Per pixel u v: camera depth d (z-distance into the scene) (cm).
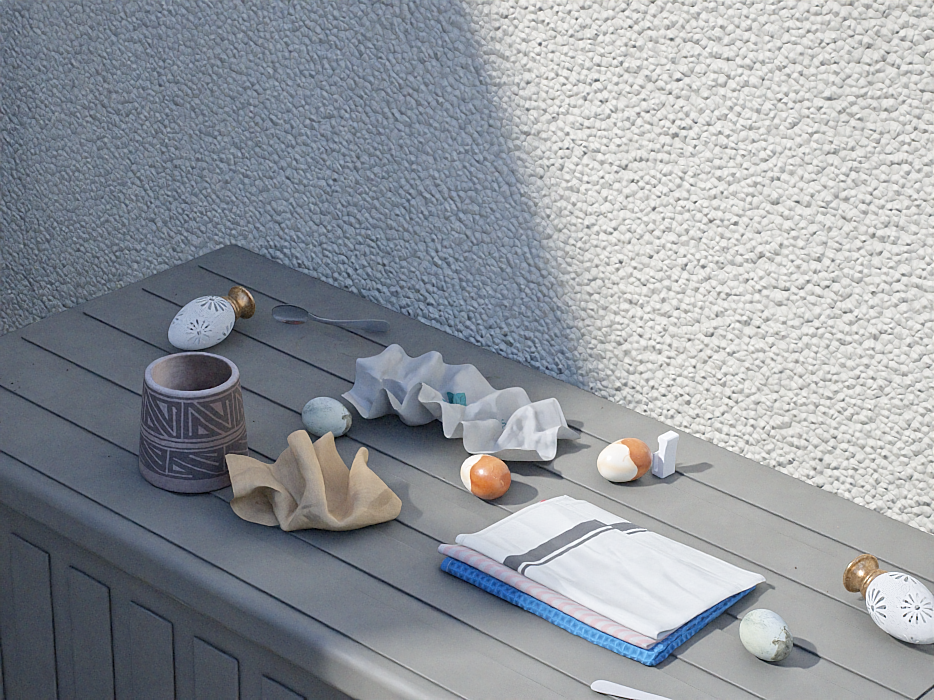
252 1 271.1
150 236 298.6
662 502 229.5
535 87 246.0
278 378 250.8
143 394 228.0
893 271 223.1
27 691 246.8
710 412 244.6
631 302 246.9
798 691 201.5
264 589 213.7
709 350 241.9
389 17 257.0
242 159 281.5
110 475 231.4
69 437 238.7
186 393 224.6
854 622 211.9
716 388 242.9
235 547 220.0
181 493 229.2
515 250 255.8
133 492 228.6
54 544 234.6
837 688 202.0
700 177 235.1
